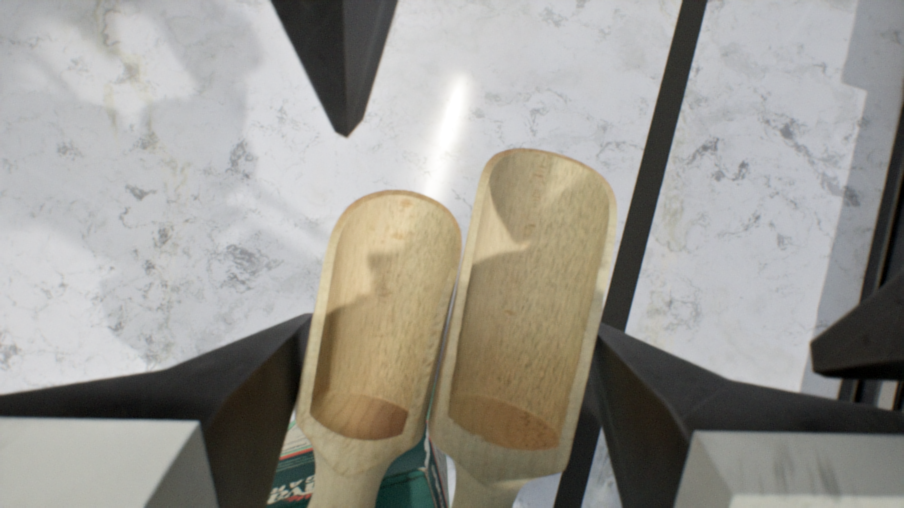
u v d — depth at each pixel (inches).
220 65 13.90
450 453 4.56
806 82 14.29
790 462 2.68
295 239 13.59
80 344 13.24
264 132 13.79
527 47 14.16
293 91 13.90
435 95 13.99
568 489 13.26
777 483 2.55
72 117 13.69
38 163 13.57
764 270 13.84
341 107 3.02
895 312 2.91
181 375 3.60
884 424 3.09
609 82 14.14
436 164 13.84
